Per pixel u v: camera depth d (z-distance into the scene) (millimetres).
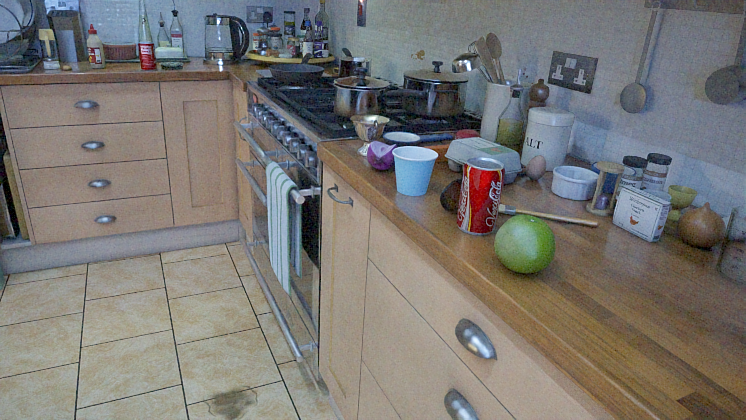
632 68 1123
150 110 2225
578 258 782
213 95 2317
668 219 950
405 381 1025
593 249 814
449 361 857
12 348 1818
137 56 2506
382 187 1019
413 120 1603
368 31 2310
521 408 695
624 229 896
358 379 1276
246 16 2700
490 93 1355
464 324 782
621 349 577
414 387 991
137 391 1670
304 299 1702
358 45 2426
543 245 687
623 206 892
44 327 1941
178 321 2033
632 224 878
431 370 919
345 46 2569
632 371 543
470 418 798
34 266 2302
